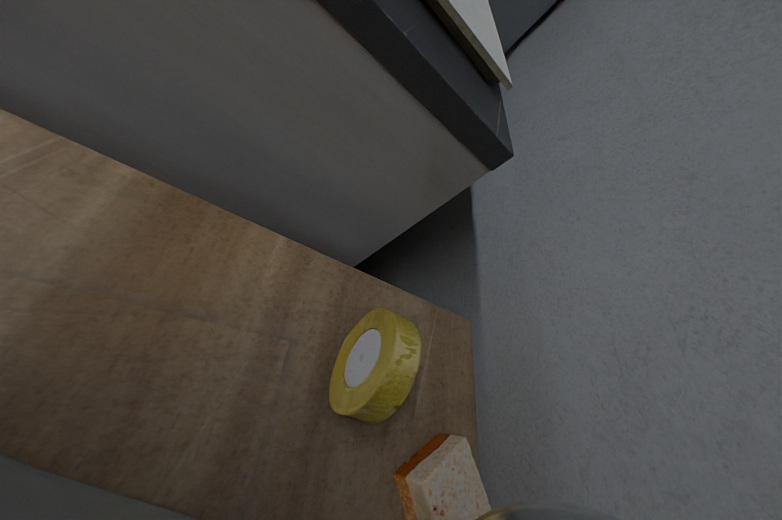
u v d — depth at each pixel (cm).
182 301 19.1
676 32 35.0
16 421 13.2
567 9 53.7
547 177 42.0
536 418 30.6
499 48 29.6
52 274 15.6
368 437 24.4
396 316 21.7
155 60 20.6
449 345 35.7
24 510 8.4
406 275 62.1
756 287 21.9
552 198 39.9
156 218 19.8
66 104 24.0
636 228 30.1
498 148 24.5
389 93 21.4
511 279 40.0
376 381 18.4
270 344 21.8
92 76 21.9
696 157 28.3
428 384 31.1
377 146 25.5
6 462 11.6
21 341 14.1
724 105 28.1
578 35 48.6
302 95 22.0
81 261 16.6
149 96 22.9
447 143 24.7
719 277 23.7
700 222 26.1
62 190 17.1
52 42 20.0
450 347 35.7
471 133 23.5
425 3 23.4
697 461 20.9
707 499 19.9
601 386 27.2
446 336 36.0
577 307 31.6
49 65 21.4
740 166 25.4
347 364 23.0
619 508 23.1
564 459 27.2
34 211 16.0
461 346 37.3
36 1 18.0
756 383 20.2
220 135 25.6
